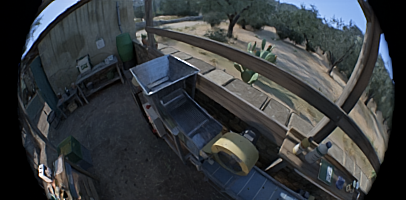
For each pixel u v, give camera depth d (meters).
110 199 0.849
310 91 0.427
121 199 0.925
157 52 1.466
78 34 1.474
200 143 1.053
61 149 0.715
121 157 1.448
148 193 1.124
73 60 1.677
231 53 0.691
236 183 0.807
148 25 1.394
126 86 2.829
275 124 0.674
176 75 1.143
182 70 1.083
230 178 0.845
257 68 0.611
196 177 1.409
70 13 0.890
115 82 2.955
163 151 1.668
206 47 0.814
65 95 1.620
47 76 0.952
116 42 2.373
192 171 1.475
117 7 1.937
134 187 1.140
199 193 1.229
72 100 2.041
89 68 2.065
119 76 2.810
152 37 1.557
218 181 0.804
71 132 1.430
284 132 0.640
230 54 0.700
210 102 1.376
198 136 1.086
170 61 1.192
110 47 2.515
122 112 2.156
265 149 1.069
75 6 0.873
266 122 0.725
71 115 1.768
